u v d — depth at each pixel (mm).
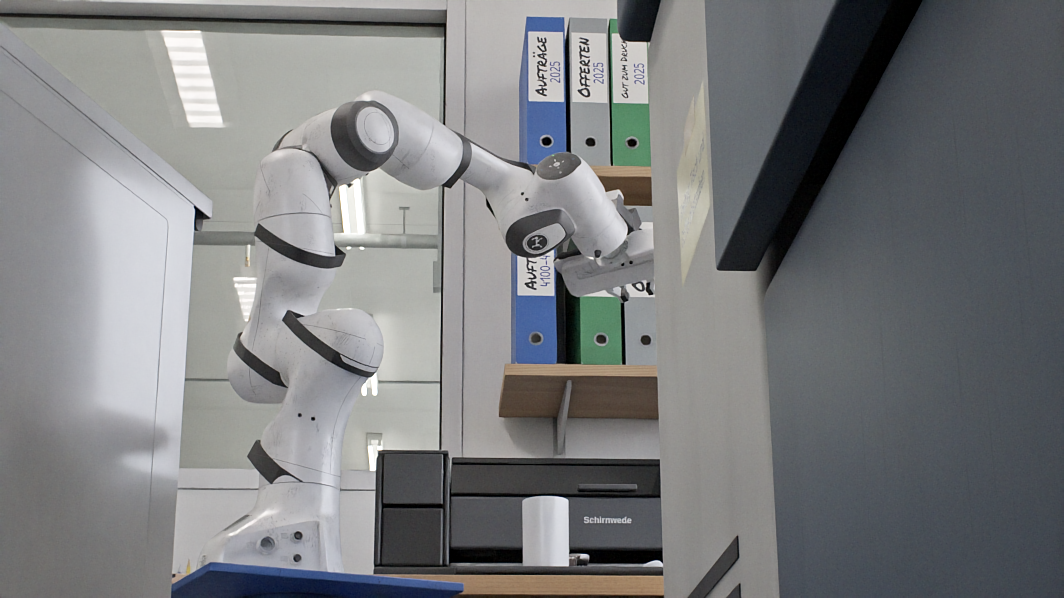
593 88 3470
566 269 2960
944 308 495
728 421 850
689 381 979
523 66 3598
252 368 2480
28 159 1287
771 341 746
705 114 935
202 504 3453
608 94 3468
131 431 1396
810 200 789
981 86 465
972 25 473
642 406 3468
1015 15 438
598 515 3009
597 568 2696
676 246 1039
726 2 750
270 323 2484
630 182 3439
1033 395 421
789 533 703
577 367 3278
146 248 1451
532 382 3311
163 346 1462
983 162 462
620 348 3296
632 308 3323
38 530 1252
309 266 2476
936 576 499
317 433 2408
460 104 3764
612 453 3538
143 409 1419
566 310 3595
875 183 575
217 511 3450
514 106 3777
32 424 1258
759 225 719
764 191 686
